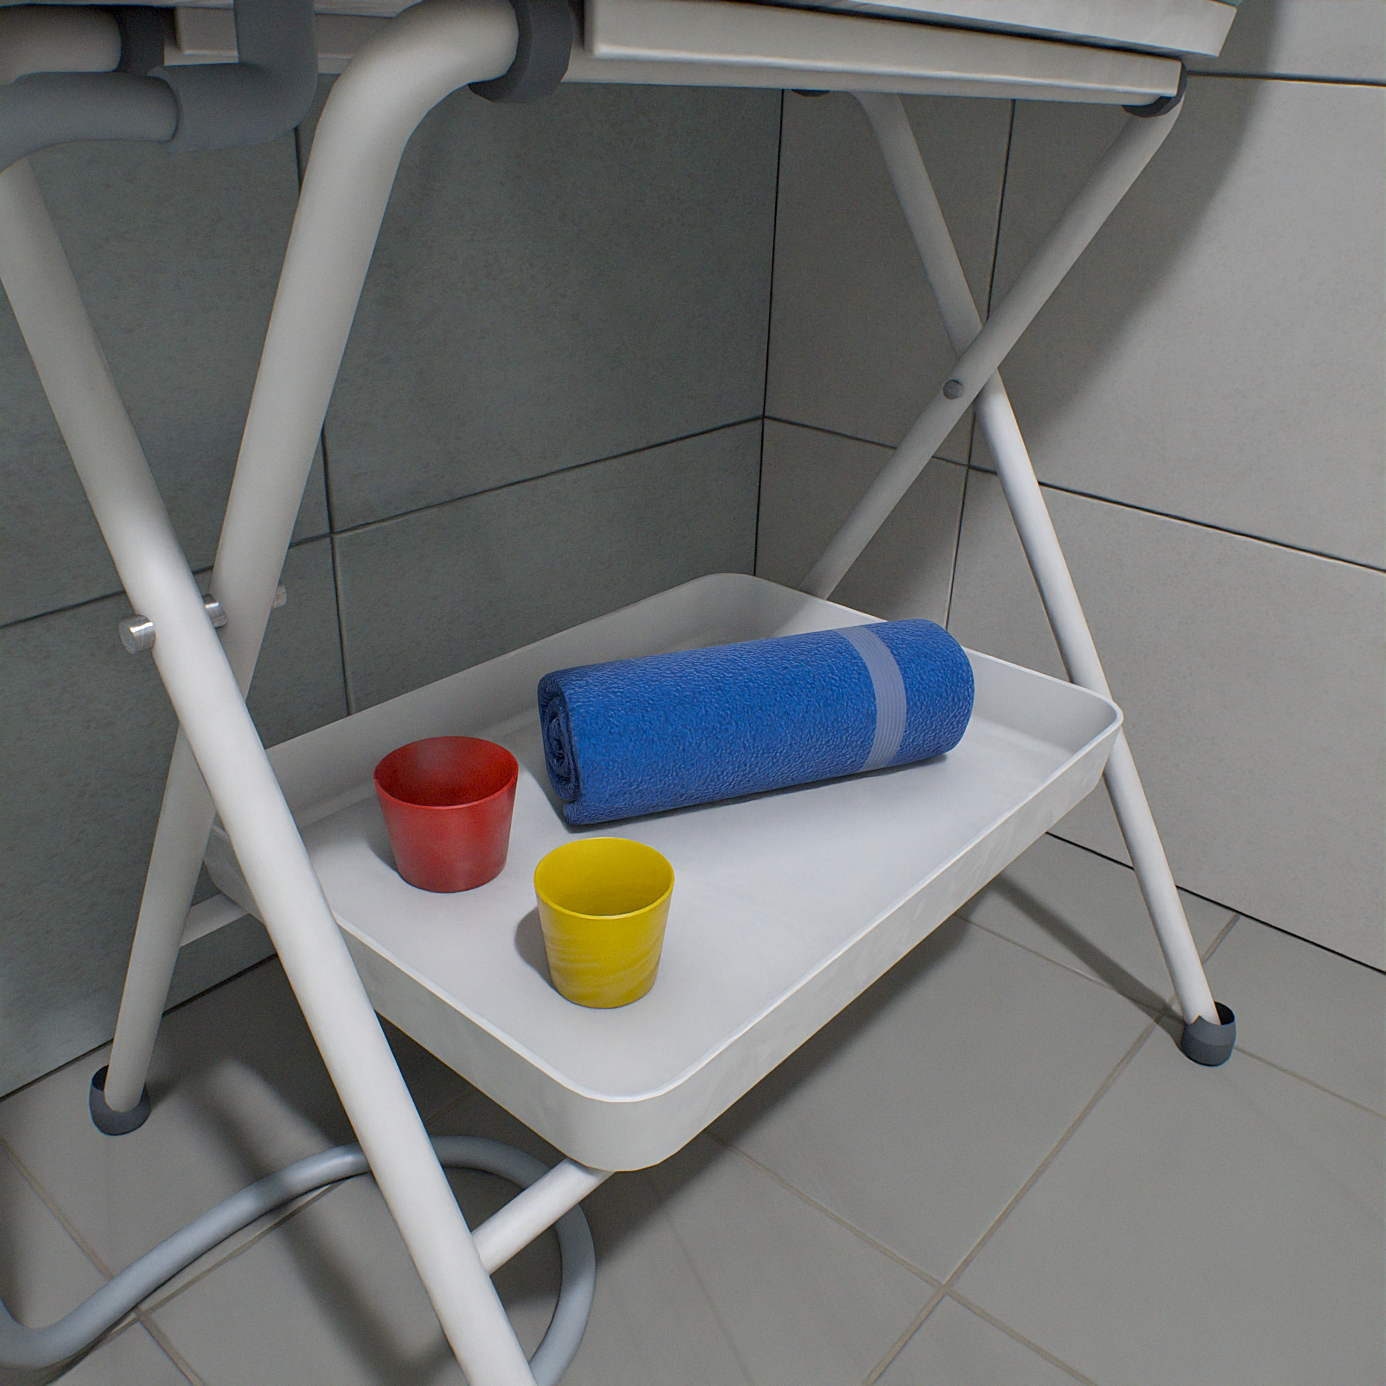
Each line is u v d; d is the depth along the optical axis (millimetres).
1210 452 882
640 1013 545
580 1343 629
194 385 710
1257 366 842
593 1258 661
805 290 1064
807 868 649
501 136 816
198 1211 691
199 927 603
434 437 856
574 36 317
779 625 890
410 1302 646
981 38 445
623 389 984
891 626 732
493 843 615
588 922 517
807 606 870
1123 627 971
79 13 413
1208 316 852
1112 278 888
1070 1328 645
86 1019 788
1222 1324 648
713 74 364
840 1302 656
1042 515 789
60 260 396
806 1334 638
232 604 415
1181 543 918
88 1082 775
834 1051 829
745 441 1129
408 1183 420
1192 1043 825
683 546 1108
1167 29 532
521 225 854
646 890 569
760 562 1197
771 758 677
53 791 722
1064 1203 720
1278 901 957
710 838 672
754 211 1036
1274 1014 875
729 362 1075
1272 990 899
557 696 680
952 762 756
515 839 664
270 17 360
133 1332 620
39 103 322
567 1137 463
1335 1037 854
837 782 729
